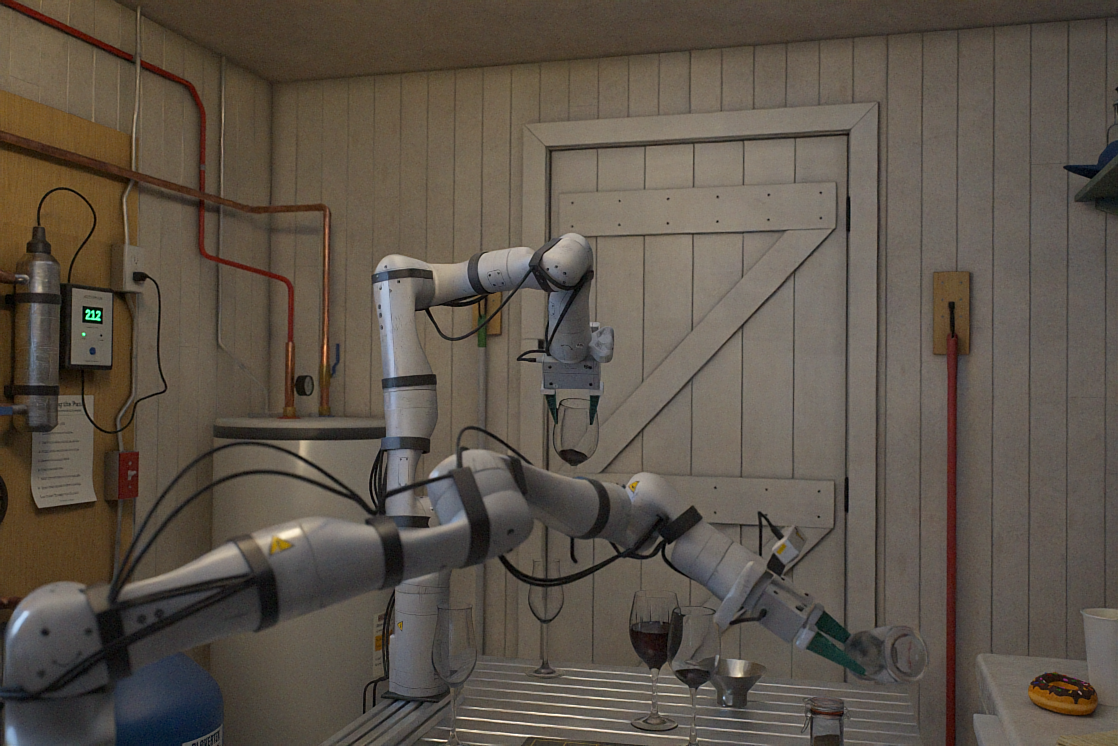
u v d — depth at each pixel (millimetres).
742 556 1338
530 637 3138
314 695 2805
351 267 3341
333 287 3357
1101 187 2545
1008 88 2818
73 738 947
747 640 2995
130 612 948
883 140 2904
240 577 984
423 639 1791
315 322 3372
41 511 2455
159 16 2817
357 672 2871
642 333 3094
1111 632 1623
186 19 2838
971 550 2823
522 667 2162
